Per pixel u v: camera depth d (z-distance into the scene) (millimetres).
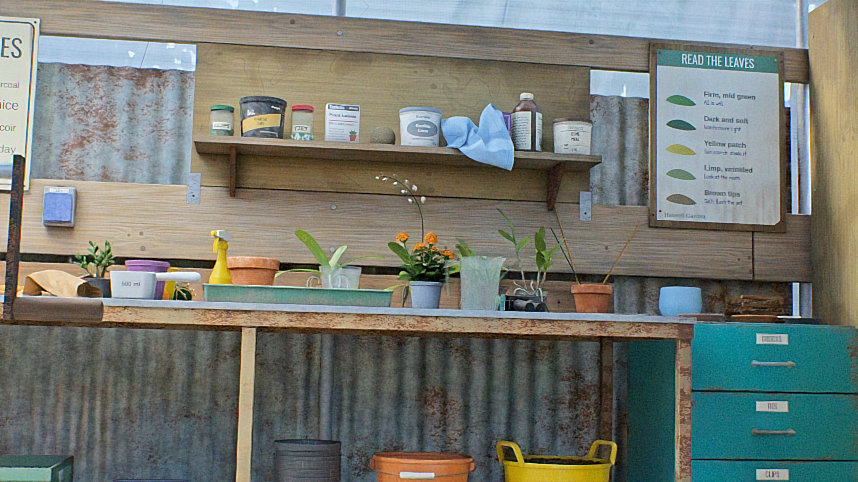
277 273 3319
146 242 3608
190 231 3632
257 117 3514
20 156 1426
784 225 3923
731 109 3938
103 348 3666
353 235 3708
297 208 3691
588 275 3924
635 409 3676
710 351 3304
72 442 3623
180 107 3777
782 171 3943
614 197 3959
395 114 3771
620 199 3967
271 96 3716
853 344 3372
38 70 3718
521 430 3830
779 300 3637
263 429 3715
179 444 3659
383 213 3731
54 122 3705
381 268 3820
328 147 3519
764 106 3957
